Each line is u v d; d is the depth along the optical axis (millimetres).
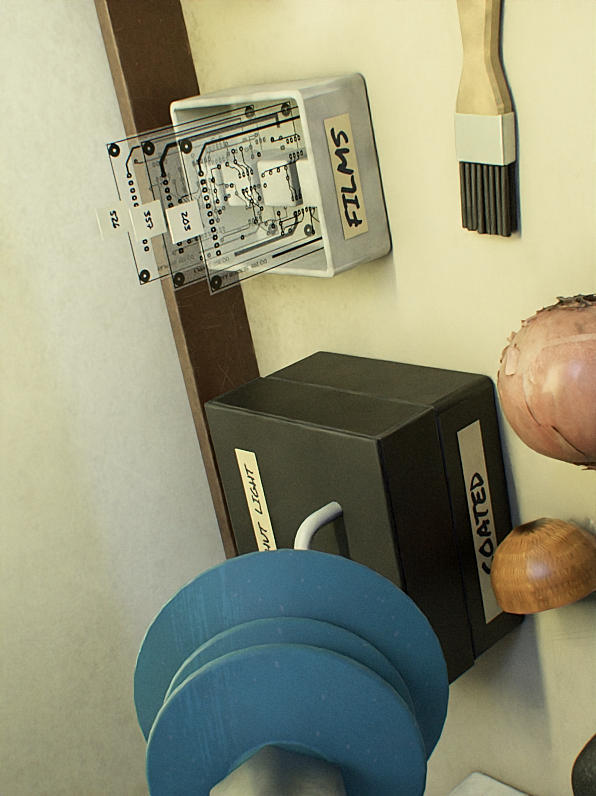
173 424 687
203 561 717
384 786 103
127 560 676
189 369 675
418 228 567
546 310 468
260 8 591
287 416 564
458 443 554
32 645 639
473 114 504
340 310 633
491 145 502
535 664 622
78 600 656
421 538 544
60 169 613
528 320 473
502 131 496
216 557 724
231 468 610
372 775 102
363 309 618
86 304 634
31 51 592
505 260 533
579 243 499
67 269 623
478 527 573
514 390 461
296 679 101
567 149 486
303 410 567
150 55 626
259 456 586
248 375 704
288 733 100
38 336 617
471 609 579
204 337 677
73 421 638
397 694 102
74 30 608
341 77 549
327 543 570
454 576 565
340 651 106
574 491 555
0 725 632
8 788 640
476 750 690
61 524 642
